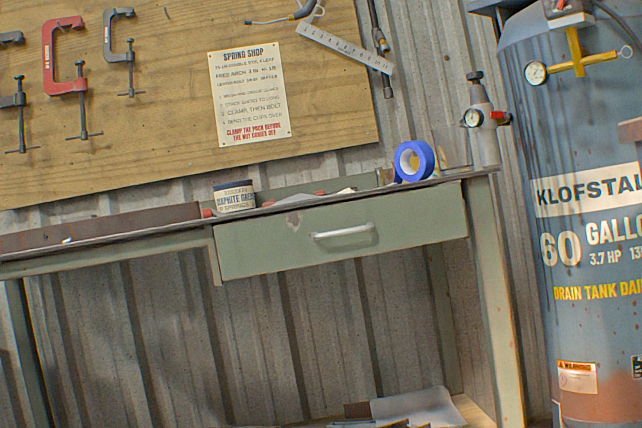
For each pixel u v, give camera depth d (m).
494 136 1.614
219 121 2.070
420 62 2.164
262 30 2.080
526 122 1.660
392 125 2.147
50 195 2.042
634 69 1.477
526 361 2.167
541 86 1.591
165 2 2.067
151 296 2.111
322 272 2.135
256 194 2.082
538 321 2.170
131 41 2.025
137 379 2.078
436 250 2.041
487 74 2.172
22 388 2.087
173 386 2.111
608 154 1.502
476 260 1.487
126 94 2.012
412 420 1.874
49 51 2.006
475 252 1.485
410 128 2.138
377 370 2.135
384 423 1.862
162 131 2.062
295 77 2.083
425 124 2.159
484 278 1.461
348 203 1.432
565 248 1.599
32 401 1.975
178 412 2.110
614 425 1.532
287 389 2.102
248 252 1.421
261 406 2.124
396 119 2.132
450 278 2.156
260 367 2.123
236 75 2.074
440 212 1.441
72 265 1.425
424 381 2.150
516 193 2.172
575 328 1.599
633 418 1.502
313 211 1.428
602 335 1.541
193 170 2.064
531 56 1.601
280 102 2.079
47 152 2.043
